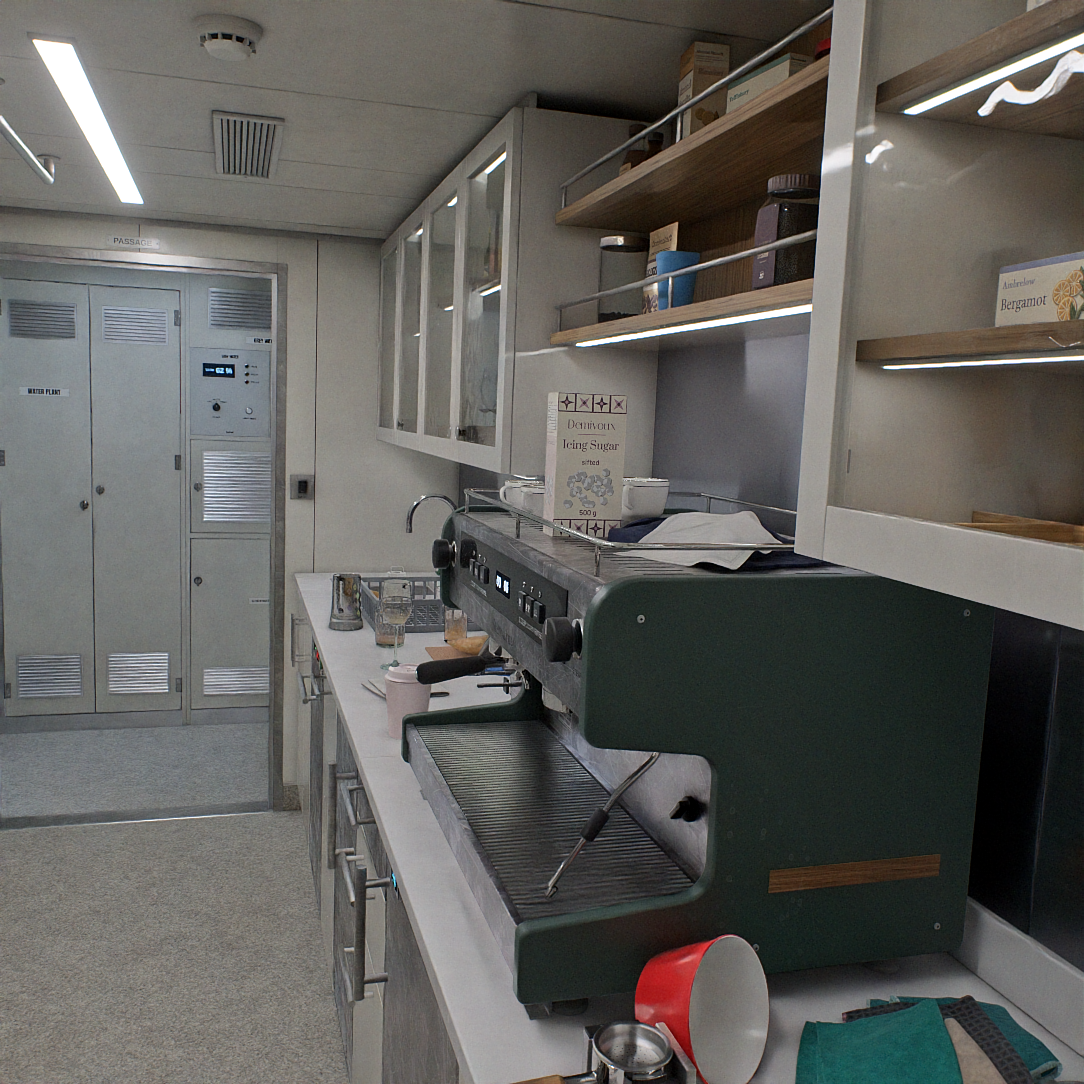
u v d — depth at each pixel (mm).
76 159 2685
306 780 3439
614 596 986
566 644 1022
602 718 1000
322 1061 2443
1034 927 1115
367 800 1892
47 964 2810
